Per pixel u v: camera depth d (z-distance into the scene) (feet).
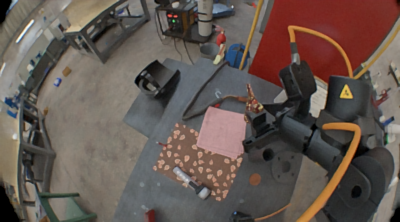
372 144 1.541
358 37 0.878
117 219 1.180
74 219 1.379
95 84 5.497
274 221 1.223
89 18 4.019
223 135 1.877
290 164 1.586
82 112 4.737
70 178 3.122
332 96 0.285
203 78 2.345
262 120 0.607
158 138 1.865
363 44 0.862
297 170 1.582
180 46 6.448
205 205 1.434
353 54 1.215
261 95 2.194
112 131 4.397
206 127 1.928
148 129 2.516
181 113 1.958
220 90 2.233
